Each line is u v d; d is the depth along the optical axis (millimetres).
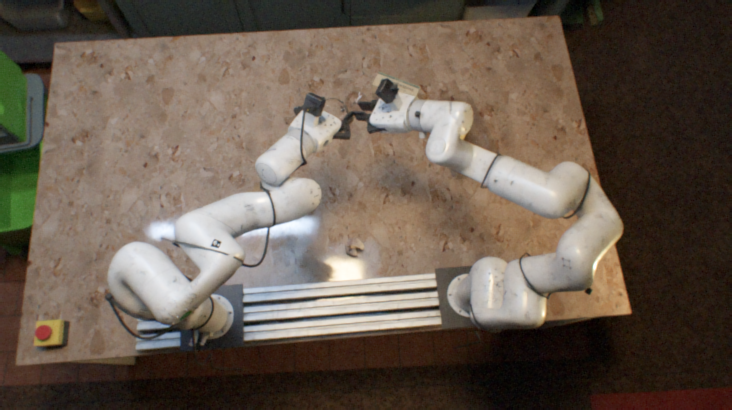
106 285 1558
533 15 2674
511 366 2233
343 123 1269
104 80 1780
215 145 1713
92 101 1753
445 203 1670
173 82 1784
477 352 2247
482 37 1877
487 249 1625
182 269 1579
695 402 2206
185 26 2324
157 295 914
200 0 2169
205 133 1726
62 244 1594
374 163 1708
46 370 2178
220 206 1004
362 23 2349
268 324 1534
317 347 2236
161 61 1810
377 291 1537
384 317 1510
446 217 1655
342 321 1503
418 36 1871
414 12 2293
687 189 2519
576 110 1791
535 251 1627
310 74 1809
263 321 1536
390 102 1187
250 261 1593
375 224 1641
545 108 1790
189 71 1800
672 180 2532
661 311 2326
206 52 1826
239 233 1030
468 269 1555
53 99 1752
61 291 1549
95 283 1559
